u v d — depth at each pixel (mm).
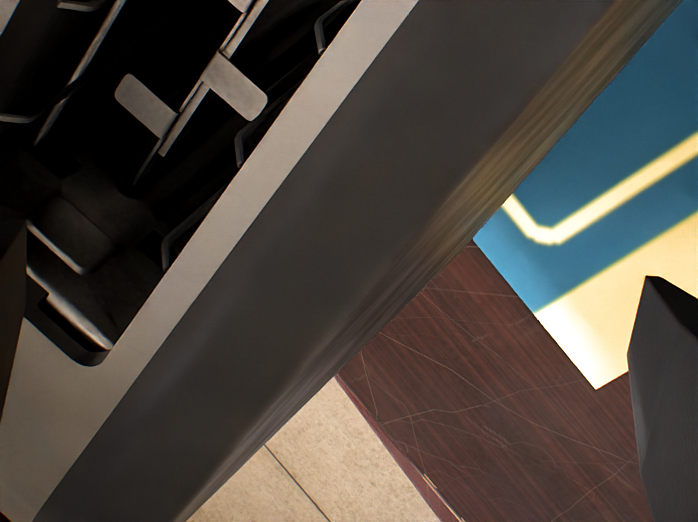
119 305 285
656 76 414
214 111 328
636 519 477
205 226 249
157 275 293
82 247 287
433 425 493
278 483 1630
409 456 502
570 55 227
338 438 1572
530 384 472
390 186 239
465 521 504
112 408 275
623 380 458
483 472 493
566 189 438
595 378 460
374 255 250
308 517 1634
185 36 336
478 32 219
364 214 243
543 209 444
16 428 287
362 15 221
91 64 310
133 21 313
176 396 270
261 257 248
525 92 229
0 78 264
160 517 297
